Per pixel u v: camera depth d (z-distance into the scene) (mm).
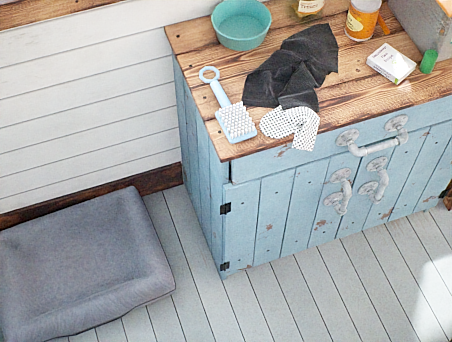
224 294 2128
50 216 2134
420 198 2119
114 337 2048
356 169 1776
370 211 2060
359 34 1641
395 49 1617
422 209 2209
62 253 2140
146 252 2062
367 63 1615
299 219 1917
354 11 1593
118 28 1644
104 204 2166
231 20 1688
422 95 1564
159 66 1815
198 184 2020
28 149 1913
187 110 1807
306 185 1749
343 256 2204
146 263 2046
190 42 1657
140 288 1999
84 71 1728
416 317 2086
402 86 1580
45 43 1600
